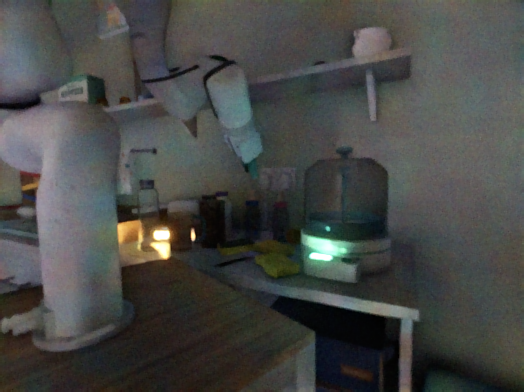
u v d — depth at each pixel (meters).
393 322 0.905
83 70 1.618
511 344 0.794
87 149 0.347
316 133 1.007
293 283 0.596
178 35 1.268
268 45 1.067
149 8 0.423
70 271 0.351
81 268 0.355
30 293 0.514
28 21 0.294
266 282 0.611
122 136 1.505
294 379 0.353
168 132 1.345
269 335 0.367
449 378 0.790
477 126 0.790
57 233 0.345
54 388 0.283
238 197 1.187
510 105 0.753
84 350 0.343
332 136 0.982
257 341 0.354
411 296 0.524
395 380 0.853
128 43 1.425
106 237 0.378
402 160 0.885
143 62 0.458
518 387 0.794
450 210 0.836
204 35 1.201
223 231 0.898
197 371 0.303
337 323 0.734
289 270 0.632
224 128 0.591
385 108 0.896
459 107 0.805
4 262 1.121
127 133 1.484
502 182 0.774
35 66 0.308
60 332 0.356
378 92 0.901
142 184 0.852
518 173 0.756
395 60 0.715
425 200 0.864
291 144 1.056
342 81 0.876
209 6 1.178
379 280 0.603
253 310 0.434
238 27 1.121
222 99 0.514
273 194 1.108
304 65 1.008
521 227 0.763
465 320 0.841
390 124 0.893
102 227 0.372
